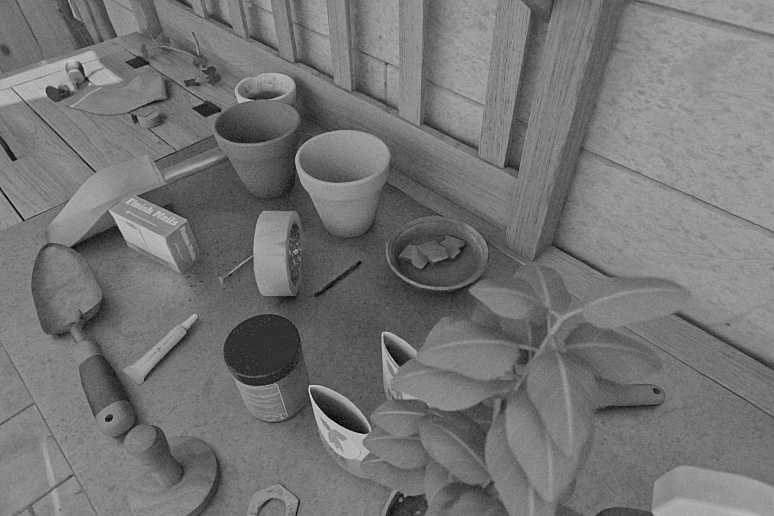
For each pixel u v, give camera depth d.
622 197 0.634
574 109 0.539
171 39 1.247
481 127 0.681
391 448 0.316
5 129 0.967
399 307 0.654
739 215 0.543
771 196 0.511
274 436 0.535
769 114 0.476
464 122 0.759
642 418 0.544
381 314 0.647
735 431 0.533
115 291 0.679
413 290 0.674
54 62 1.166
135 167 0.795
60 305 0.656
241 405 0.561
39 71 1.135
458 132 0.779
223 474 0.508
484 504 0.210
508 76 0.608
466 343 0.235
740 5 0.449
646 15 0.507
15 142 0.935
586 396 0.211
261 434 0.537
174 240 0.666
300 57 0.978
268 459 0.518
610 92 0.574
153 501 0.472
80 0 1.455
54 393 0.574
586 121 0.582
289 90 0.908
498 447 0.222
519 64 0.589
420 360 0.242
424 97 0.742
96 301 0.646
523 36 0.567
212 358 0.604
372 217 0.737
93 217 0.768
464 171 0.741
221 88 1.070
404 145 0.809
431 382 0.238
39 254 0.701
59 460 1.409
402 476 0.317
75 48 1.802
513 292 0.218
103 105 1.019
